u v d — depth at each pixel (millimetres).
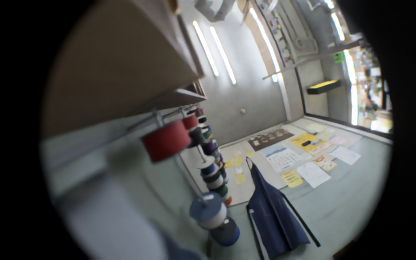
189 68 220
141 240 72
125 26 52
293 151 1169
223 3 451
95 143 193
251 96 1962
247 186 1010
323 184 612
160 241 98
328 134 1073
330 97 1790
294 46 1614
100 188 59
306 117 1751
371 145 527
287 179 860
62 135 124
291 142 1351
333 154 784
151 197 346
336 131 1028
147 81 184
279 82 1829
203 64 1807
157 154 287
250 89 1925
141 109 371
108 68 86
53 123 77
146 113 505
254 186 972
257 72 1829
